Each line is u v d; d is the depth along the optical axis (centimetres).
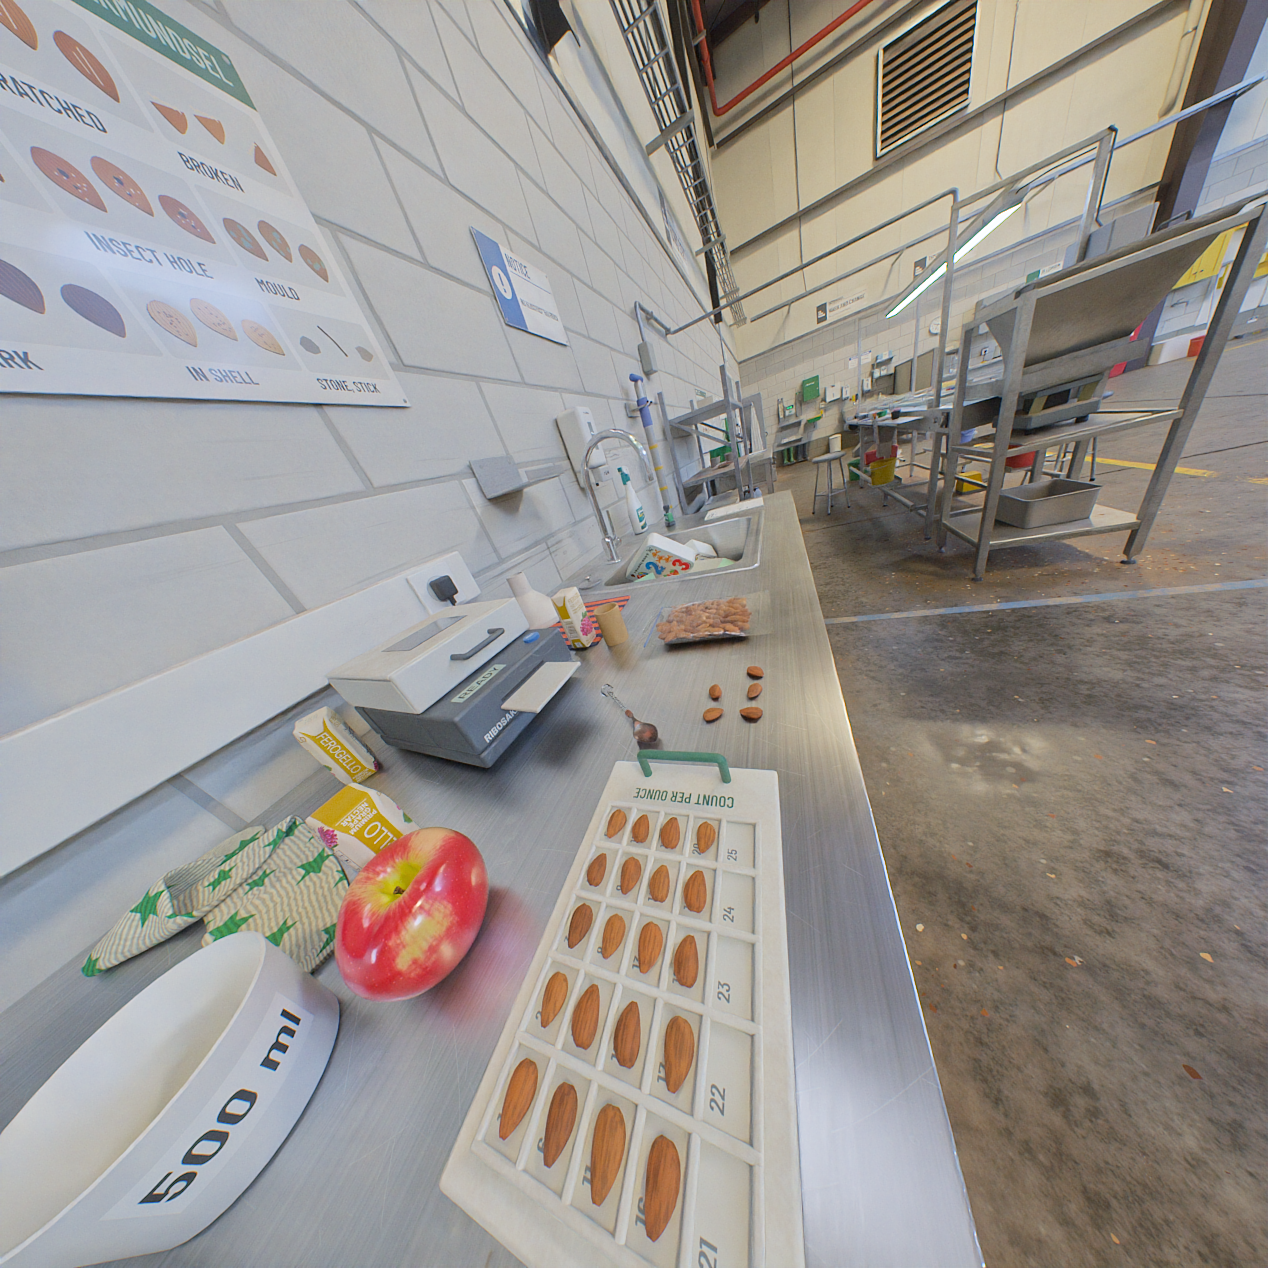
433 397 71.7
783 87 589.4
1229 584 137.8
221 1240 15.1
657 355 220.6
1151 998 62.4
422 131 75.0
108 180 37.3
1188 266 126.2
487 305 88.0
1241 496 186.8
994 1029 64.5
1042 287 135.6
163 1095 18.6
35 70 34.0
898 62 538.8
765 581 60.0
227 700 38.9
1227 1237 45.4
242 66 48.7
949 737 116.9
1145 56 479.8
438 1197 14.4
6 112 32.4
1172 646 121.7
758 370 802.5
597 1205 12.5
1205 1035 57.9
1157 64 480.0
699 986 17.0
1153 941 67.8
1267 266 528.7
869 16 530.6
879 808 103.9
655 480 196.1
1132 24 464.6
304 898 29.4
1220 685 105.6
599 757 34.3
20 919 30.2
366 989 17.9
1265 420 262.0
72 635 33.6
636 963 18.6
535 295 105.9
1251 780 84.3
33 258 33.0
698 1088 14.1
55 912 31.7
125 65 39.0
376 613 53.6
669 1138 13.5
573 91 141.1
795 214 649.6
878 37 537.2
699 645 47.6
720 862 21.4
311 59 56.8
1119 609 143.5
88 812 30.8
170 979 19.3
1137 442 300.7
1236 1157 49.3
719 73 603.3
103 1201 12.7
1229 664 110.3
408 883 22.0
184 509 40.5
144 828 36.3
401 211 68.8
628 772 30.5
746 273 723.9
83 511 34.7
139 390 37.9
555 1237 12.4
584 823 28.1
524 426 97.1
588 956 19.2
